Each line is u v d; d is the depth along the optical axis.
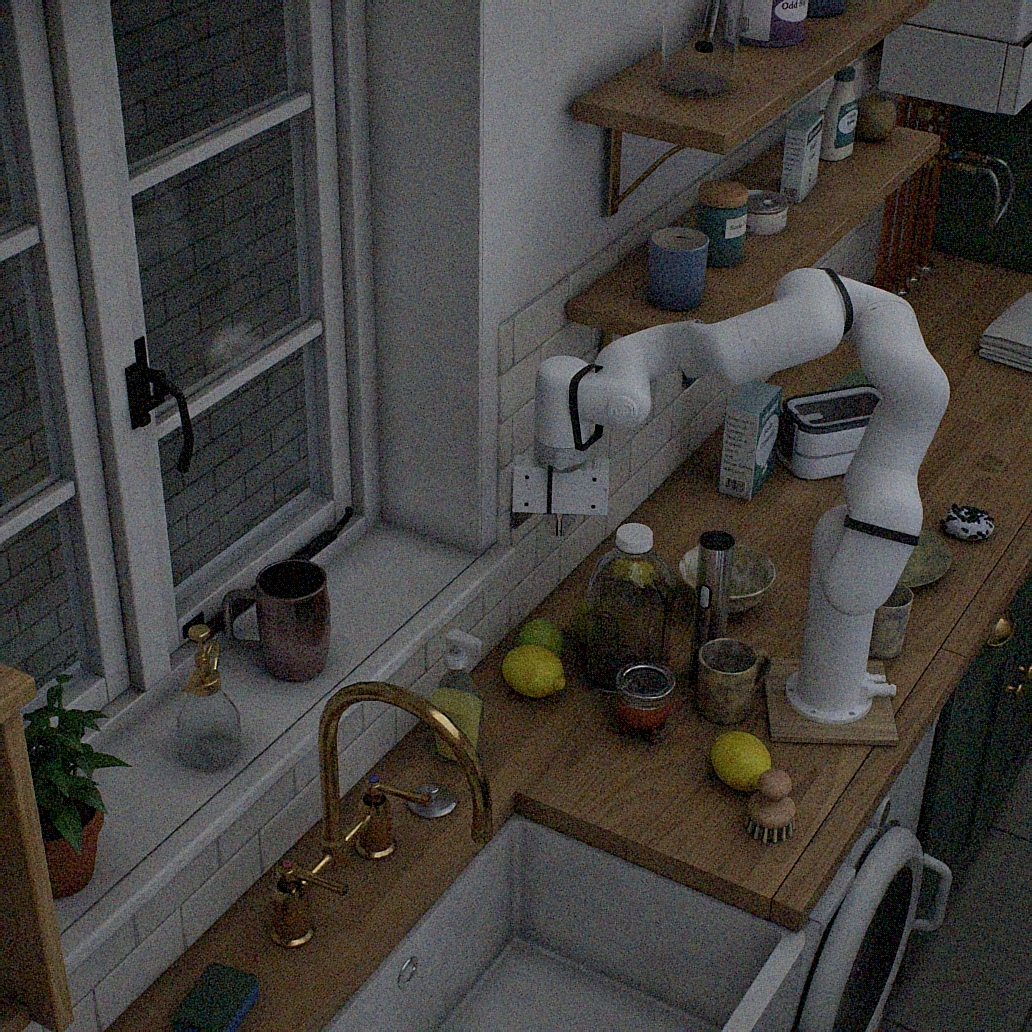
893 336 2.270
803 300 2.271
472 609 2.616
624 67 2.541
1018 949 3.459
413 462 2.575
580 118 2.416
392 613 2.472
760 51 2.586
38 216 1.898
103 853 2.073
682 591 2.860
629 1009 2.480
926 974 3.401
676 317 2.538
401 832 2.387
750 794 2.464
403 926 2.274
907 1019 3.309
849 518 2.340
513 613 2.745
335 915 2.260
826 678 2.549
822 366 3.498
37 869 1.464
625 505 3.007
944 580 2.900
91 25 1.845
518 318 2.474
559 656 2.672
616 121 2.389
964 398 3.403
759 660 2.714
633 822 2.412
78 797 1.935
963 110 3.773
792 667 2.681
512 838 2.478
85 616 2.190
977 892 3.584
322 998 2.147
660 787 2.472
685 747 2.543
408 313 2.449
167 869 2.058
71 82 1.845
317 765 2.351
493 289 2.398
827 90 3.262
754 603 2.767
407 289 2.430
